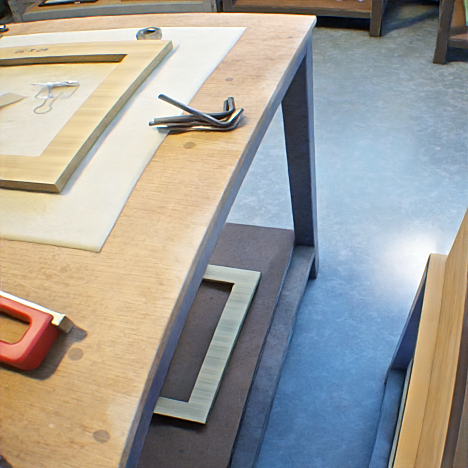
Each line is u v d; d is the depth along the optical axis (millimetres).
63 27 725
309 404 1190
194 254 455
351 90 1900
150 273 442
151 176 511
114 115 564
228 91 596
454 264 609
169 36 682
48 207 485
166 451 923
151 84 607
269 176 1626
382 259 1445
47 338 382
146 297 427
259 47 658
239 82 607
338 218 1528
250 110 573
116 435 351
